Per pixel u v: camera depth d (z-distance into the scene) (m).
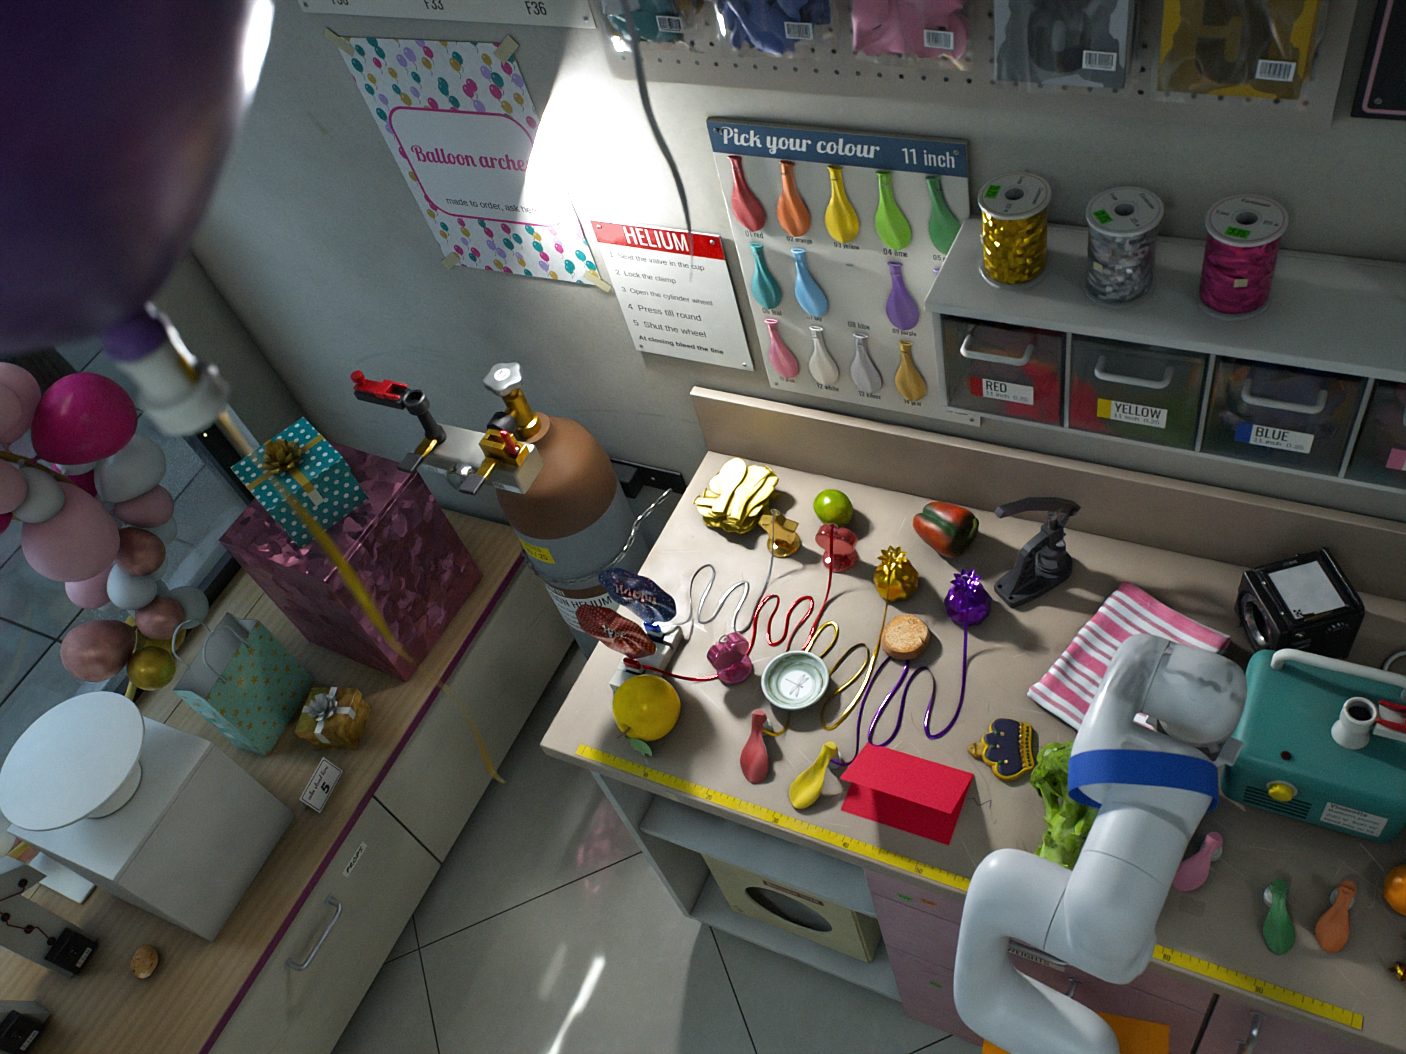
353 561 2.162
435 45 1.555
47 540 1.986
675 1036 2.313
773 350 1.736
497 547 2.561
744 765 1.619
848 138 1.381
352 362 2.335
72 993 2.123
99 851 1.933
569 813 2.656
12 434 1.978
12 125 0.207
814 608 1.765
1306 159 1.173
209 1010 2.048
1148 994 1.526
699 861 2.322
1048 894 1.105
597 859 2.574
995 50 1.124
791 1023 2.282
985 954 1.183
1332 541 1.544
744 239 1.585
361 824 2.281
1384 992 1.301
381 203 1.882
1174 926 1.388
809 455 1.889
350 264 2.060
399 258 1.981
